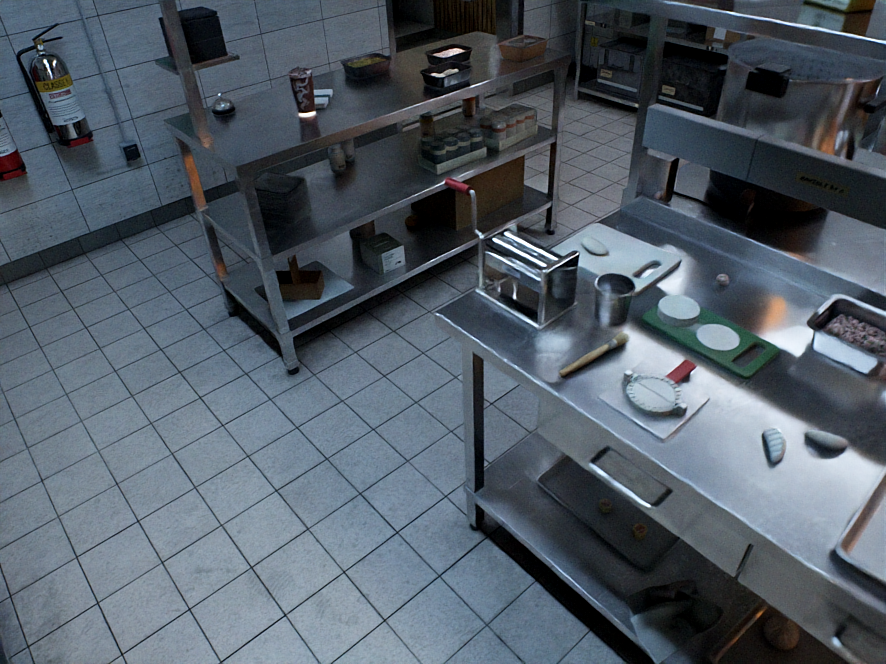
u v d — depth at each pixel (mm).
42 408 2462
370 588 1834
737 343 1294
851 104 1435
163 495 2117
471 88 2478
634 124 4446
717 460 1082
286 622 1762
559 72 2798
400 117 2316
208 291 3044
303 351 2671
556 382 1247
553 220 3271
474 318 1415
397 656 1679
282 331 2422
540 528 1738
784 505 1006
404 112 2317
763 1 1132
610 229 1660
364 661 1671
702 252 1587
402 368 2565
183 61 1994
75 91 2873
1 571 1911
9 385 2574
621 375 1255
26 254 3179
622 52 4448
